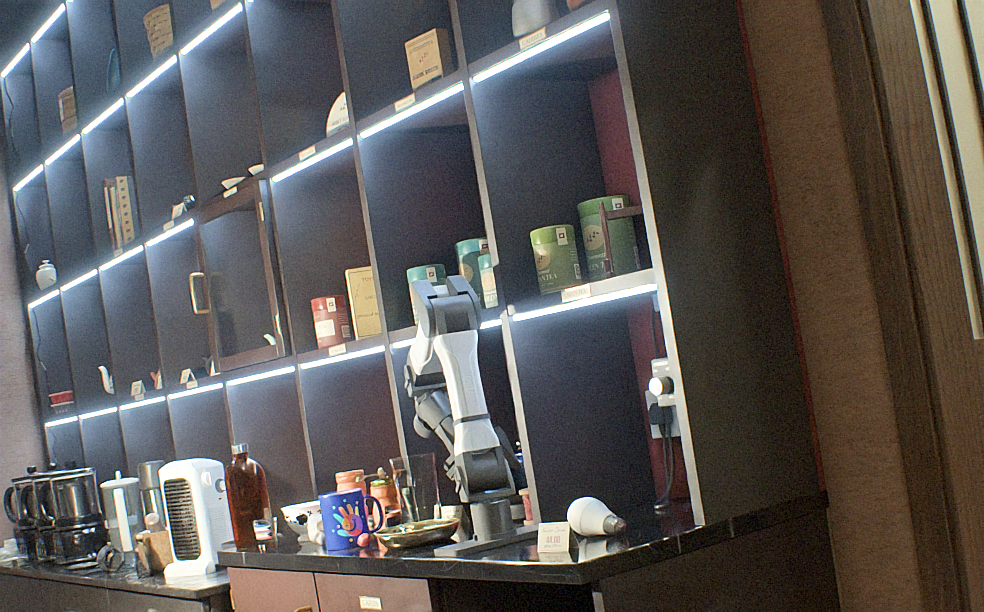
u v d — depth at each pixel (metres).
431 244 2.467
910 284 1.786
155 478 3.093
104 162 3.621
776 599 1.848
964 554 1.764
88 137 3.599
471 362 1.988
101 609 3.009
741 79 1.955
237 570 2.478
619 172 2.225
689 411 1.783
